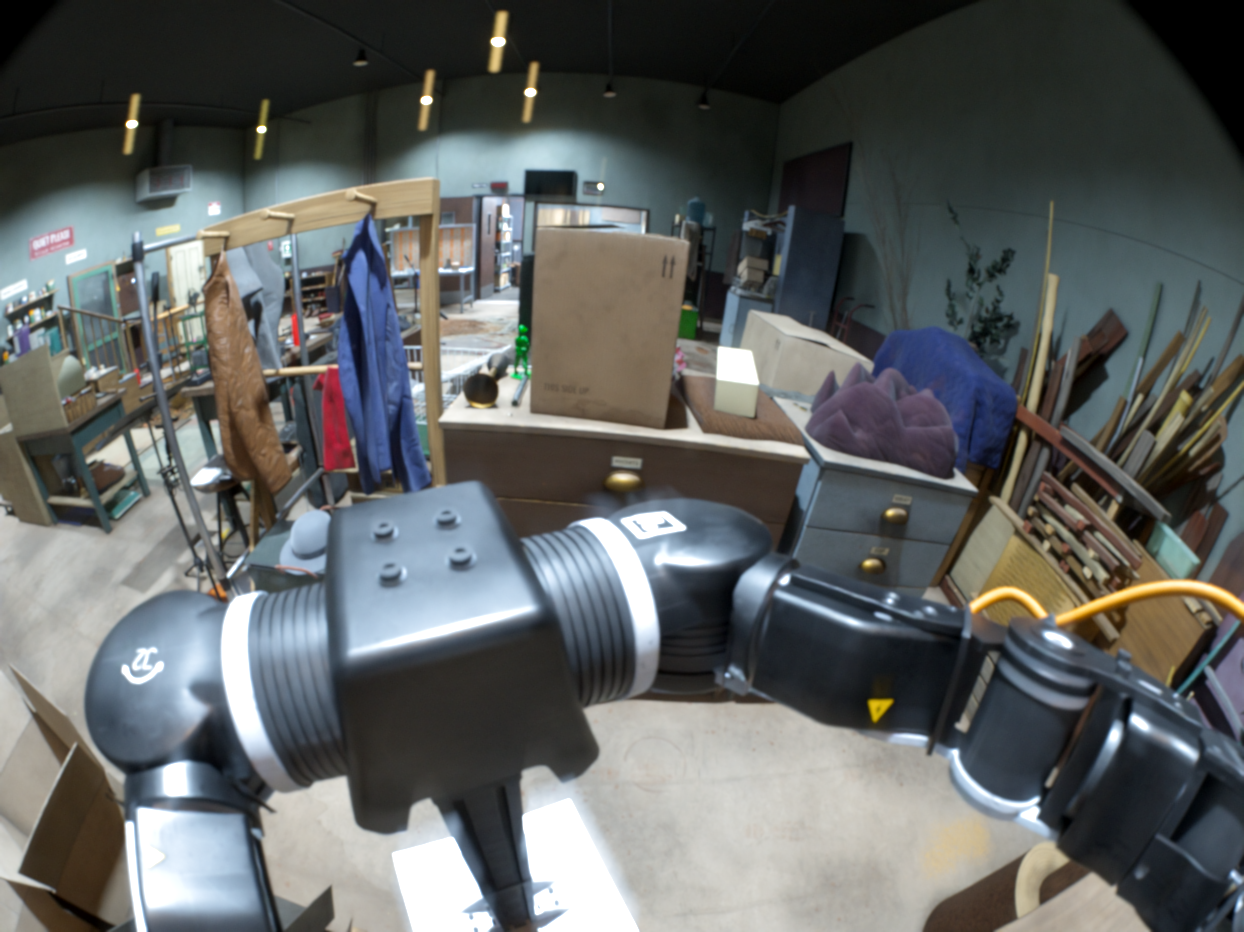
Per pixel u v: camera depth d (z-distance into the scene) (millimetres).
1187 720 64
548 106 5827
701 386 1227
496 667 179
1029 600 175
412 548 197
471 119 5935
